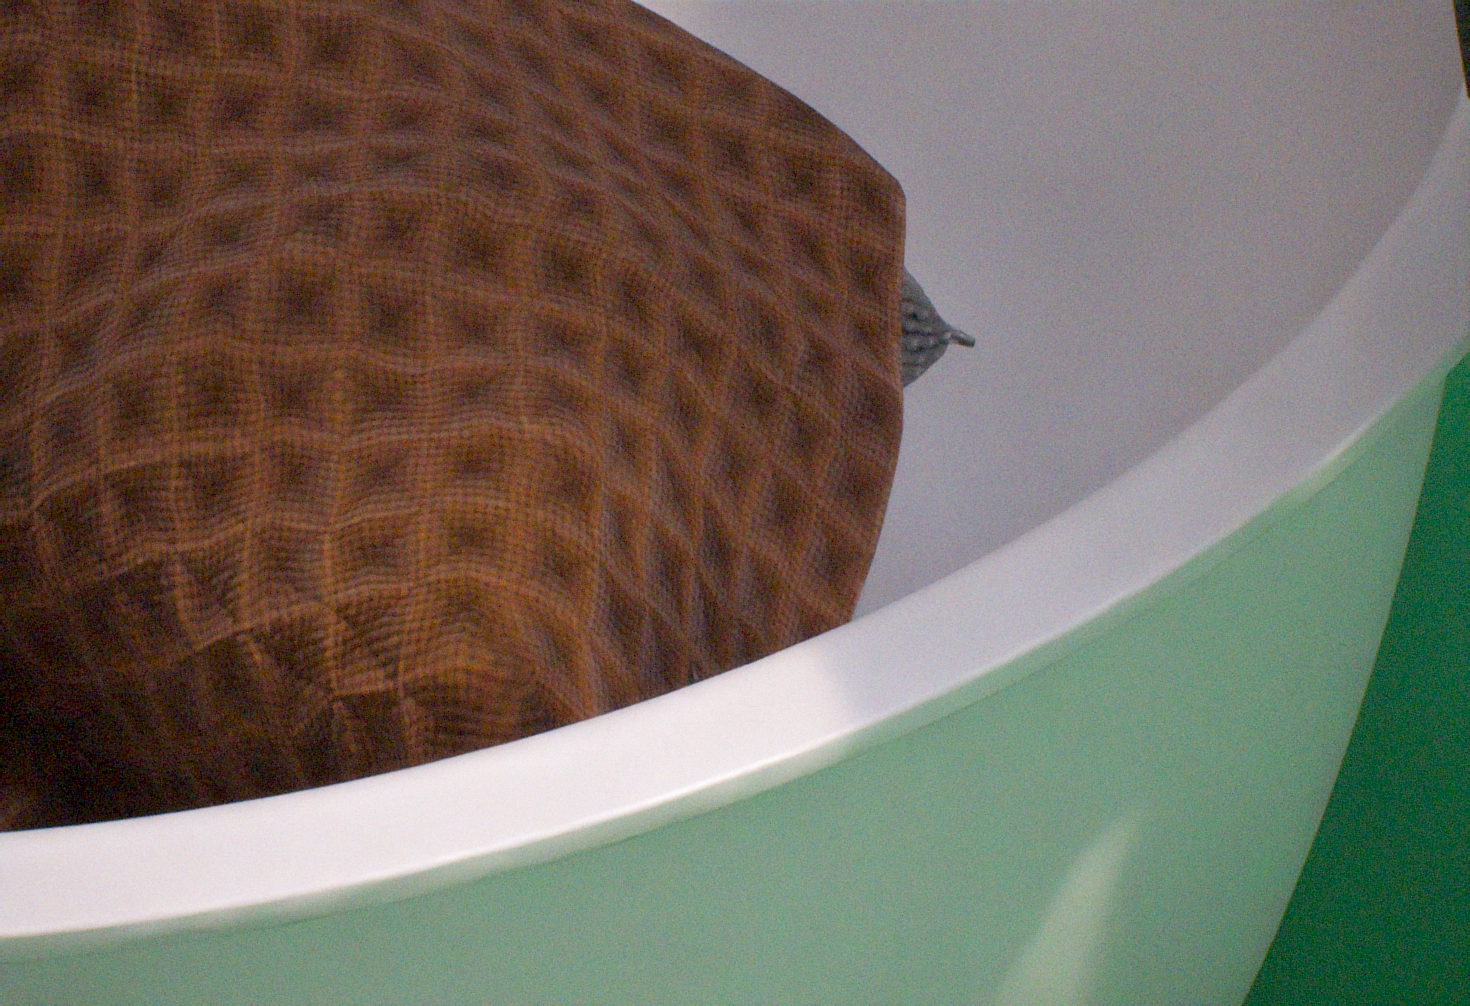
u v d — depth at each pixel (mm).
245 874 277
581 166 418
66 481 389
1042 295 518
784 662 295
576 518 384
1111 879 341
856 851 315
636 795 282
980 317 526
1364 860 485
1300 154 466
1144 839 343
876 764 311
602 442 392
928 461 526
